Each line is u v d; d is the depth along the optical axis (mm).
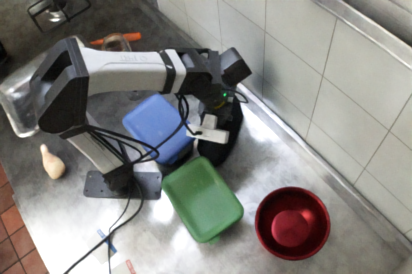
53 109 521
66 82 494
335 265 735
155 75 596
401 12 401
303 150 833
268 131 923
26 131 1003
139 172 891
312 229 775
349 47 525
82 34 1192
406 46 405
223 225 737
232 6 740
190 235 807
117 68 551
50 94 514
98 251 806
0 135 1012
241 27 764
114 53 571
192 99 1000
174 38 1111
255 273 748
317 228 765
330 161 788
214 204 765
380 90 522
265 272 747
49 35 1245
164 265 778
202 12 875
